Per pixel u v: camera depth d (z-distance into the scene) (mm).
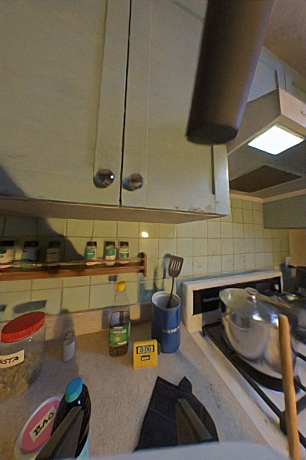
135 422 236
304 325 460
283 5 417
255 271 776
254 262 779
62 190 207
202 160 316
